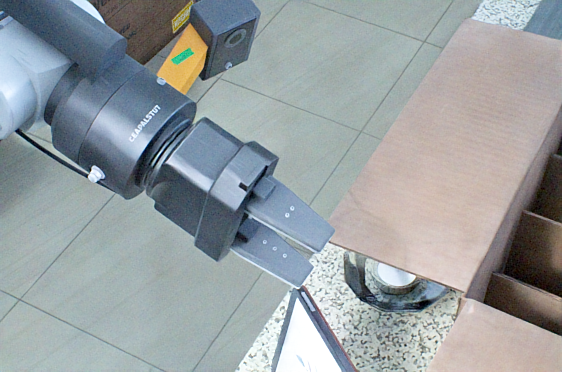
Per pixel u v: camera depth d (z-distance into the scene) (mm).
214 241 714
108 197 2224
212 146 682
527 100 866
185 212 713
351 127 2401
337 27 2670
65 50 683
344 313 903
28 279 2060
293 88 2494
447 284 723
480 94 874
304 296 773
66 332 1971
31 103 699
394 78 2530
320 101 2463
